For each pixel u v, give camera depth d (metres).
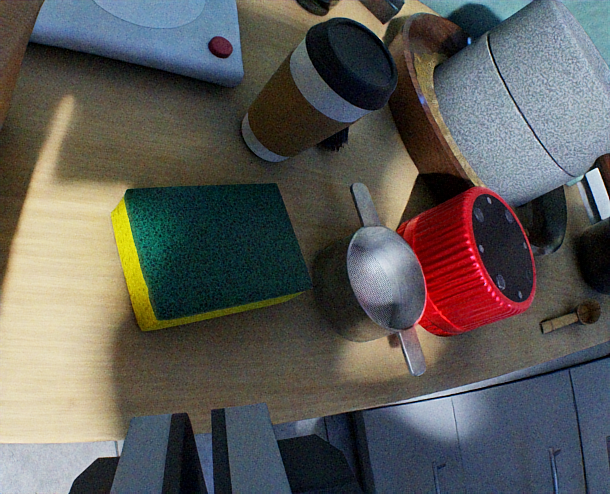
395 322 0.350
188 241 0.246
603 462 0.725
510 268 0.356
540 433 0.851
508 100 0.429
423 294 0.344
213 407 0.254
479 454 0.957
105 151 0.270
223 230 0.263
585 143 0.410
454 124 0.478
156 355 0.246
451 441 1.023
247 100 0.358
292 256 0.285
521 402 0.900
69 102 0.264
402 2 0.556
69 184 0.248
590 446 0.756
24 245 0.221
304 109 0.286
